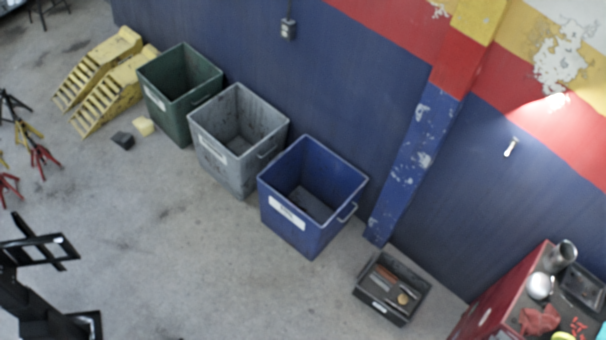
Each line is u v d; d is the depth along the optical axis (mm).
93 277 2487
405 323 2412
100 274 2505
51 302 2343
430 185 2228
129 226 2722
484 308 2009
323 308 2550
